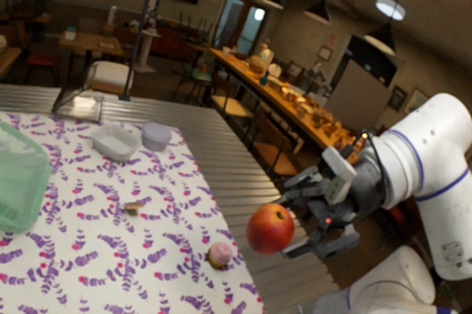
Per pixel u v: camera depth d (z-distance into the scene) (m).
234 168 0.900
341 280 1.498
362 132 0.194
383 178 0.185
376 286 0.272
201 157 0.908
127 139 0.848
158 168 0.797
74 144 0.799
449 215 0.126
